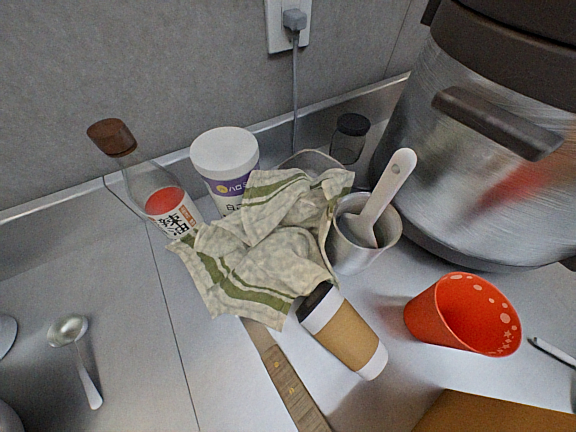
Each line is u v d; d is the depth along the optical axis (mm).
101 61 222
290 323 287
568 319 290
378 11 345
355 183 428
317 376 255
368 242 264
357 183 428
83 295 307
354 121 401
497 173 203
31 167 256
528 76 156
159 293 309
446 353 268
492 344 214
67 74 216
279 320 284
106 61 224
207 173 248
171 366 260
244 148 262
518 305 300
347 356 229
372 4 331
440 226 283
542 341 268
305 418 216
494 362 263
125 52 226
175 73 263
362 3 321
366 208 237
